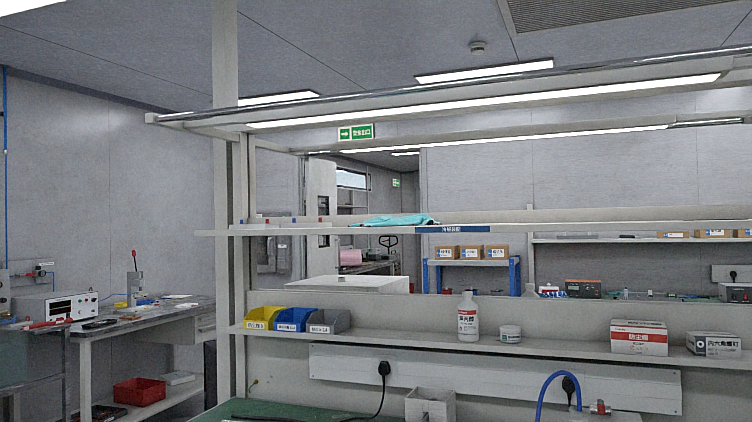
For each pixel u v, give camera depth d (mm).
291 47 2927
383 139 2023
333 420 1630
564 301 1482
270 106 1356
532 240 3848
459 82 1173
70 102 3583
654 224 1161
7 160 3173
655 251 3826
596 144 3981
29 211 3292
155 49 2910
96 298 3297
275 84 3694
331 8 2407
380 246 9204
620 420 1255
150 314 3392
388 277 2267
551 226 1241
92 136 3740
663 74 1104
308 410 1722
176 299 4062
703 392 1354
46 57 3004
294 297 1804
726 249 3664
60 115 3511
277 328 1660
